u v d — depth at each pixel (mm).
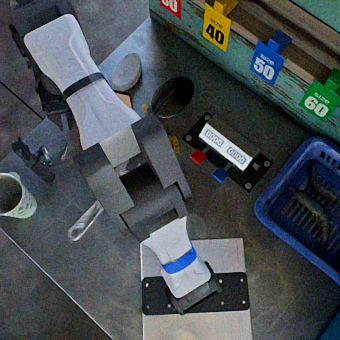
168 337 747
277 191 835
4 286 1600
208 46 881
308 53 672
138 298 785
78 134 884
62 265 807
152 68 924
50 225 830
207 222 821
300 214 817
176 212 463
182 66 922
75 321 1555
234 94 899
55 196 847
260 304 774
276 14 653
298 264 793
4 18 1951
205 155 831
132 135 411
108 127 397
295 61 614
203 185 843
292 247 762
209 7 645
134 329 769
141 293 787
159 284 765
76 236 813
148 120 391
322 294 776
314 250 795
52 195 848
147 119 392
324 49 638
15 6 539
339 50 617
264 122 878
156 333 750
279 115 881
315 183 821
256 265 795
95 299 787
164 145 397
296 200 825
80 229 817
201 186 843
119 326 771
